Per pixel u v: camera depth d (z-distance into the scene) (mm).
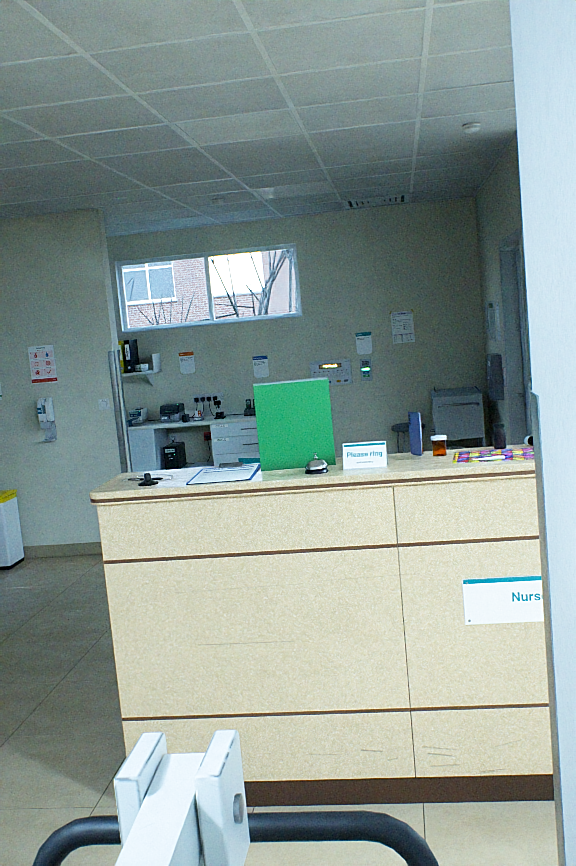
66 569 6914
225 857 732
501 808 3099
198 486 3101
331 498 3070
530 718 3084
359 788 3197
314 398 3247
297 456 3272
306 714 3179
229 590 3155
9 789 3549
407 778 3171
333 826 897
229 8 2875
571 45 610
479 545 3029
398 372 8744
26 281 7099
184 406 9045
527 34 785
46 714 4236
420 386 8736
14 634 5461
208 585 3162
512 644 3058
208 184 6317
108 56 3251
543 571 925
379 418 8824
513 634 3054
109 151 4900
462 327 8616
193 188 6433
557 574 846
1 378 7226
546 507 884
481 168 6732
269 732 3205
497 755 3115
